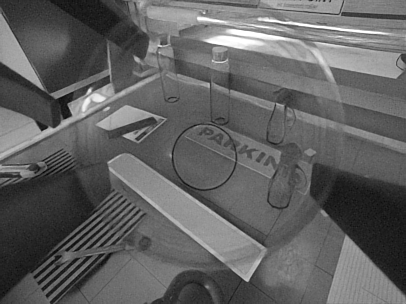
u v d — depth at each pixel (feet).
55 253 1.512
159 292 1.355
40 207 0.199
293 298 1.297
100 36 3.456
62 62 3.167
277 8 1.835
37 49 2.890
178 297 1.234
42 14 2.809
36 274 1.421
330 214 0.267
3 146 7.347
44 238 0.204
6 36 2.858
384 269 0.185
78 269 1.428
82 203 0.263
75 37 3.186
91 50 3.424
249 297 1.312
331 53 11.814
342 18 1.618
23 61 2.999
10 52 3.114
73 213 0.246
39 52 2.917
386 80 1.779
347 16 1.594
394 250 0.174
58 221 0.222
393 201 0.178
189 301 1.313
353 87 1.731
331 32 1.431
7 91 0.263
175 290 1.229
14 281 0.176
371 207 0.198
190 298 1.324
